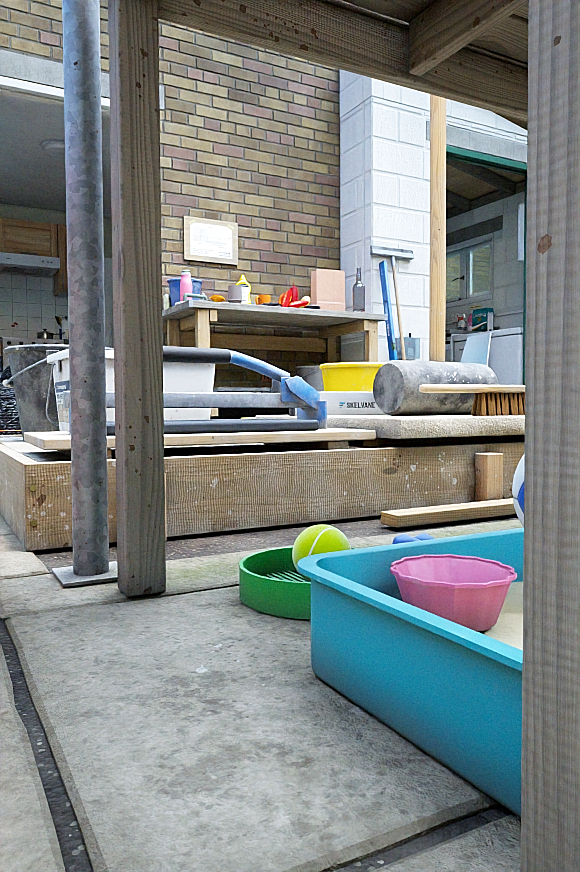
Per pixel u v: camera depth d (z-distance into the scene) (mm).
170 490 1046
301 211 4736
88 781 368
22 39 3834
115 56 701
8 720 442
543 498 226
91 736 418
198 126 4350
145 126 706
